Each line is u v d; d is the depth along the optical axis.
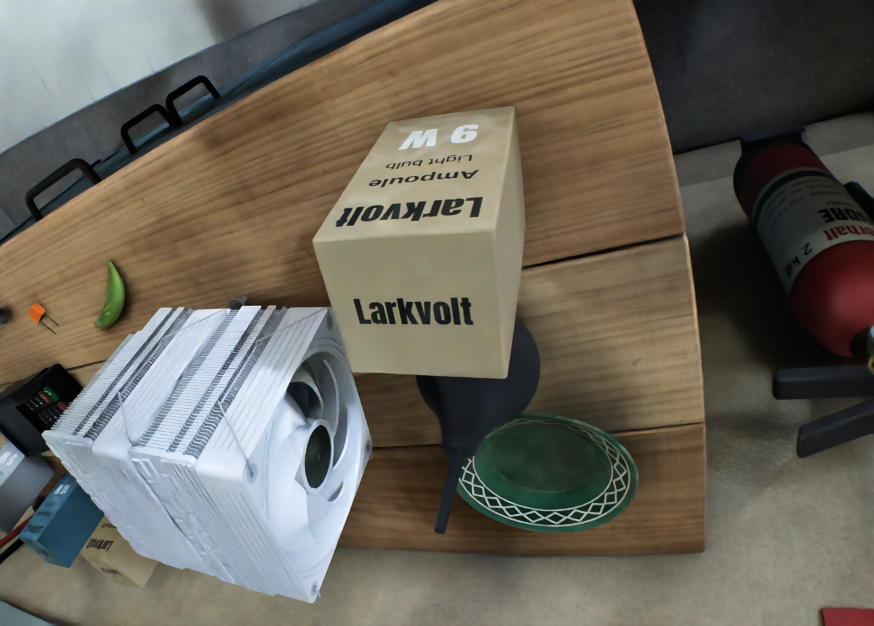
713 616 0.325
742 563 0.338
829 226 0.354
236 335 0.310
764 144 0.481
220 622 0.583
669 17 0.669
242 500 0.244
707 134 0.750
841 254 0.334
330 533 0.328
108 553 0.572
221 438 0.252
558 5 0.195
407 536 0.510
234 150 0.311
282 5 0.317
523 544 0.445
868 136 0.557
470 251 0.166
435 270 0.176
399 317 0.195
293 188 0.312
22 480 0.742
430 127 0.238
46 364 0.578
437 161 0.207
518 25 0.208
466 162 0.198
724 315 0.518
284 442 0.286
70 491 0.715
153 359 0.323
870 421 0.276
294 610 0.547
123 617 0.666
